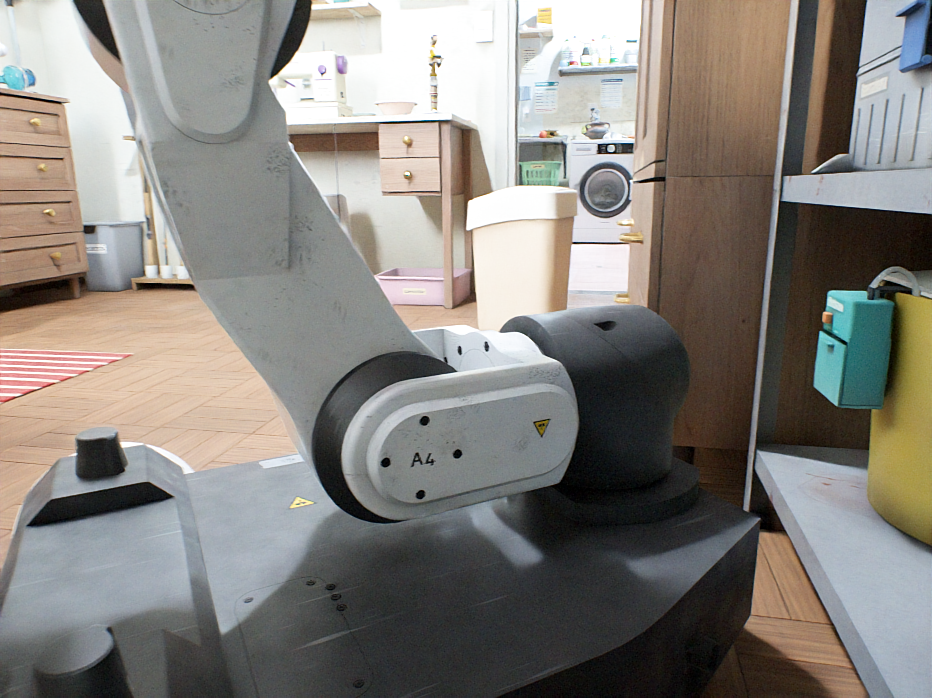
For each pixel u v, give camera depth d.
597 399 0.598
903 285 0.704
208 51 0.378
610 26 5.773
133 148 3.311
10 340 2.199
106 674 0.337
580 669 0.441
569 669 0.436
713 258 0.938
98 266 3.210
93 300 2.990
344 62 2.702
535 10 5.870
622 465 0.629
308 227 0.473
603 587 0.522
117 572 0.511
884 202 0.523
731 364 0.967
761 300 0.938
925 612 0.565
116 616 0.458
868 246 0.893
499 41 2.825
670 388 0.644
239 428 1.362
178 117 0.379
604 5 5.745
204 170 0.405
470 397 0.510
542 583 0.528
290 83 2.782
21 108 2.677
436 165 2.535
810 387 0.951
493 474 0.530
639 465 0.638
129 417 1.436
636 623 0.479
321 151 3.068
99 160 3.366
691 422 0.999
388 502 0.502
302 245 0.474
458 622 0.482
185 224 0.420
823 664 0.676
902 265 0.890
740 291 0.941
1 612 0.464
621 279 3.468
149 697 0.357
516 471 0.540
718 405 0.984
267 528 0.619
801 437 0.970
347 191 3.129
